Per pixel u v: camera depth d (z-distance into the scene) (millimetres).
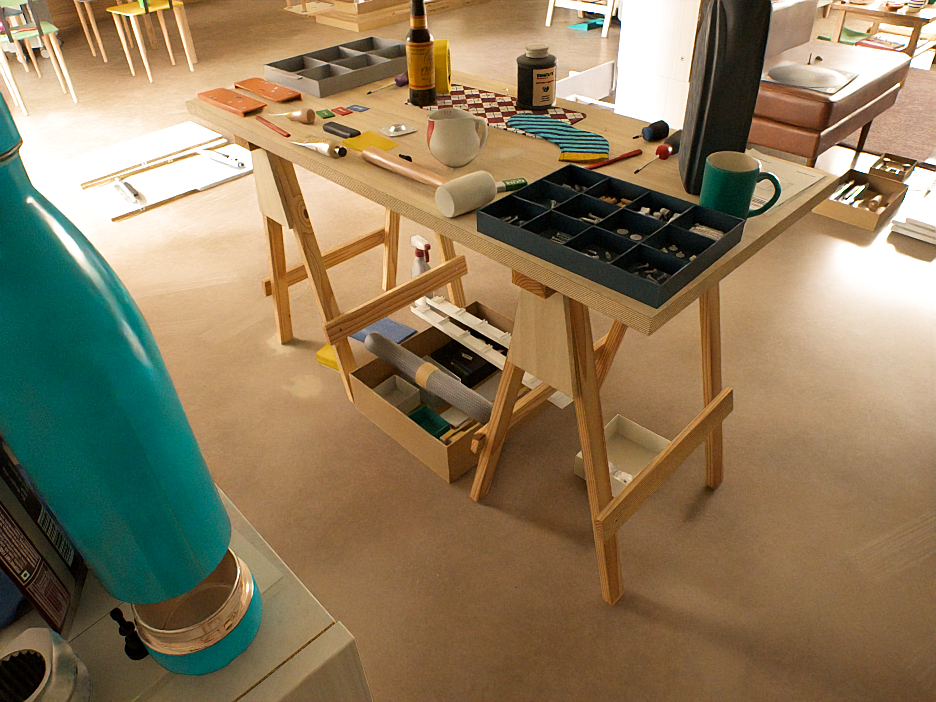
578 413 1151
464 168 1225
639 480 1295
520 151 1277
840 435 1723
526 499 1597
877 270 2342
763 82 2644
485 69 4429
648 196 1052
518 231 967
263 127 1438
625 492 1274
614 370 1959
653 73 2905
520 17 5634
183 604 436
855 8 3831
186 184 3067
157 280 2445
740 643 1295
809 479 1612
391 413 1702
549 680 1254
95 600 446
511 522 1546
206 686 400
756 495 1581
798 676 1238
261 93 1587
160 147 3403
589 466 1199
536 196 1104
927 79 4046
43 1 5284
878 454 1666
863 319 2116
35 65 4695
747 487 1601
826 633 1302
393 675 1271
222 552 362
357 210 2835
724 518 1532
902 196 2699
